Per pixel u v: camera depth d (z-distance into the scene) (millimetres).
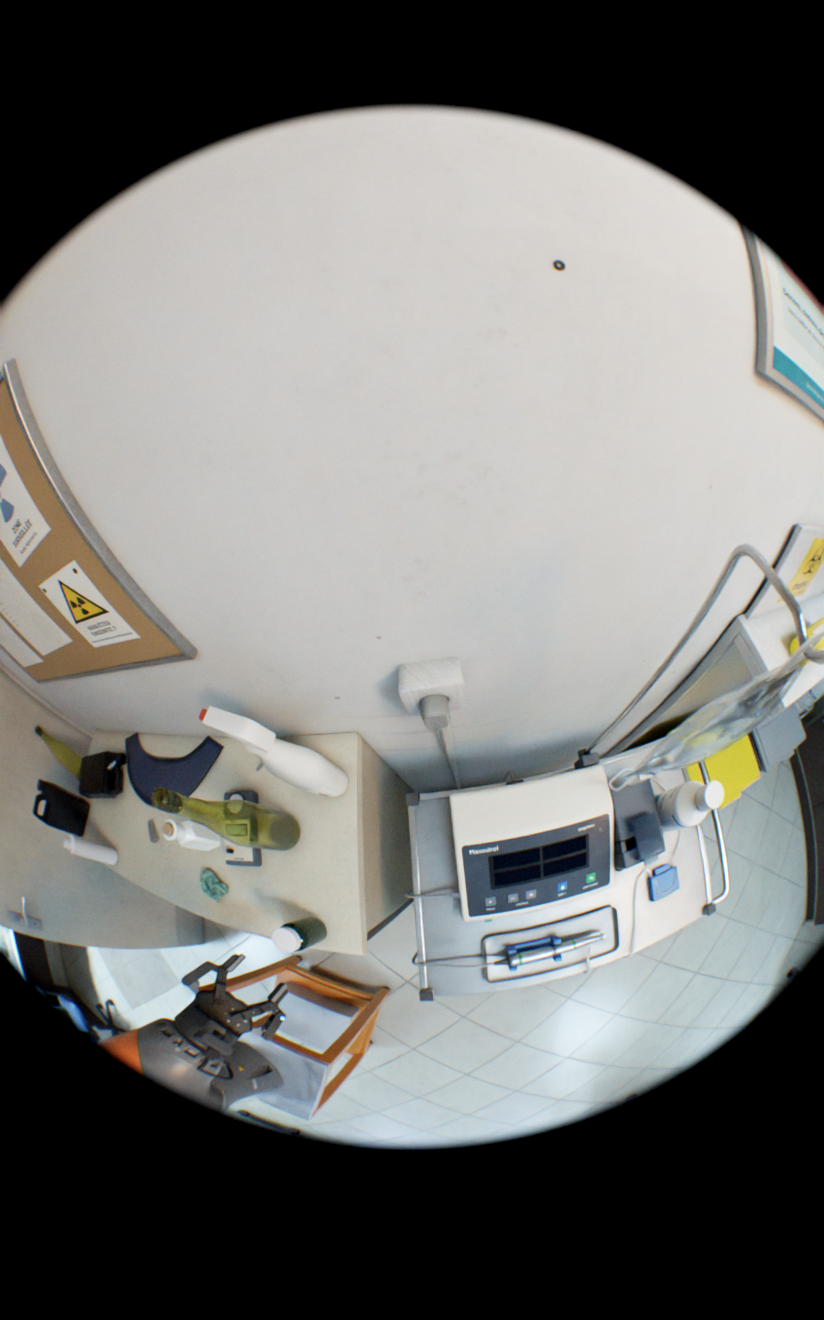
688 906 246
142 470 172
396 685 443
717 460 176
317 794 485
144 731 624
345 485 216
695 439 167
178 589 275
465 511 239
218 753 572
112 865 383
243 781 532
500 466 209
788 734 468
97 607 261
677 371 125
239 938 815
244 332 117
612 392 154
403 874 667
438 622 343
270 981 668
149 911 609
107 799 507
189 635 333
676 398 143
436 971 302
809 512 180
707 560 277
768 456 150
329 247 81
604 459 198
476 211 60
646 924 261
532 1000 531
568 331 124
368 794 556
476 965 282
